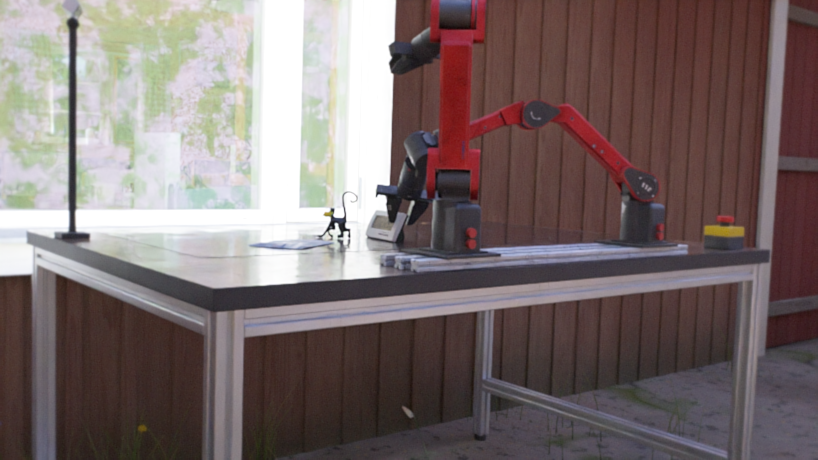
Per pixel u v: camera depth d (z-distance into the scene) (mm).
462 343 3027
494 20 2983
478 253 1411
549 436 2873
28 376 2099
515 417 3083
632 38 3500
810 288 4731
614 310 3571
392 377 2836
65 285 2137
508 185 3103
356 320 1257
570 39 3242
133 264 1330
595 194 3430
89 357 2190
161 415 2328
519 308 3200
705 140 3899
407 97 2780
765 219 4240
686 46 3745
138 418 2287
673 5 3660
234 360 1131
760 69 4135
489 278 1416
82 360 2168
